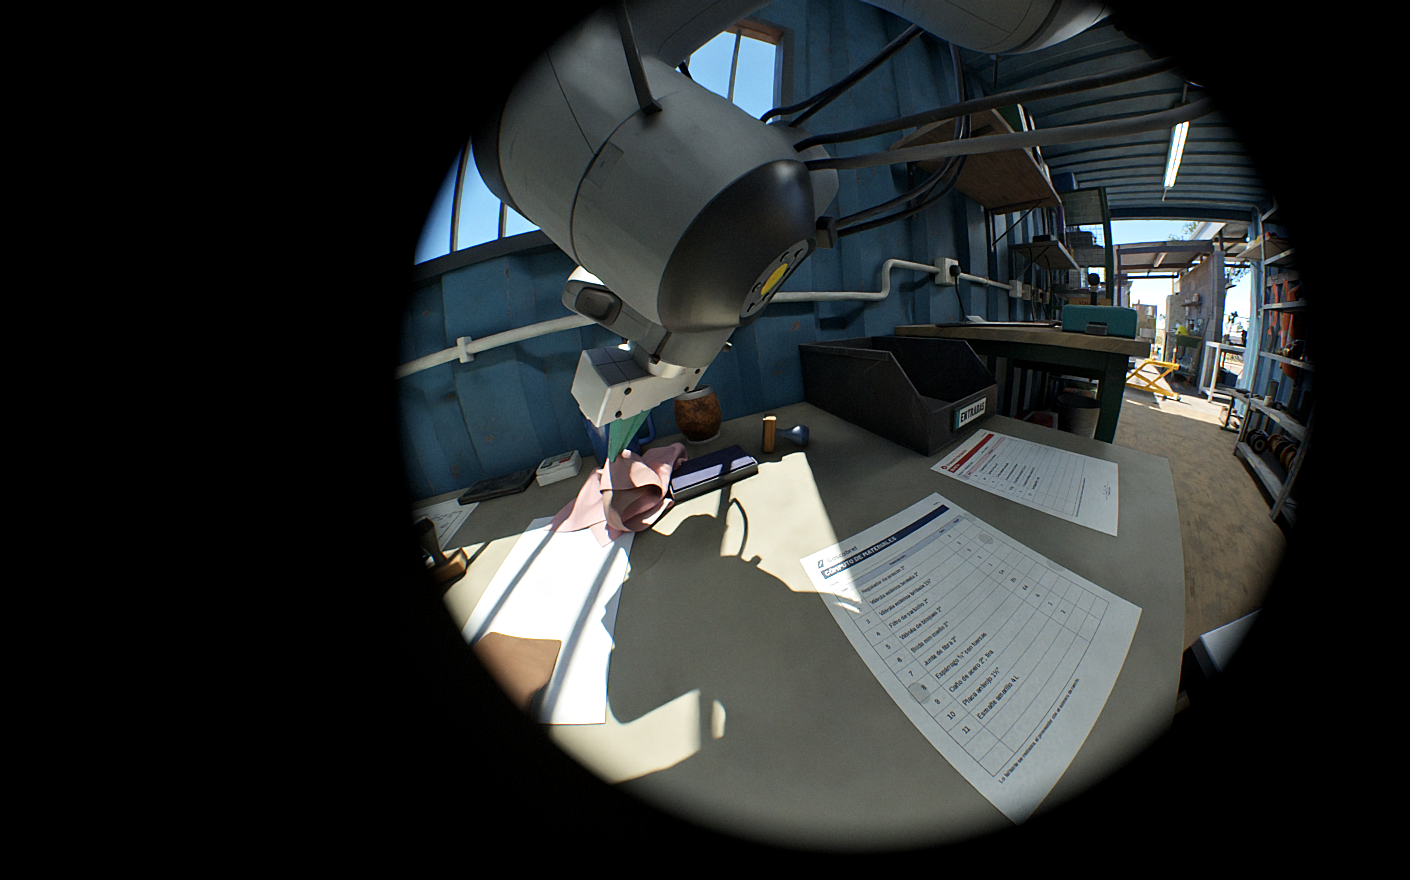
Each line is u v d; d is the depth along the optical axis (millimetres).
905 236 755
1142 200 1575
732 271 76
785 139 89
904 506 242
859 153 558
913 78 599
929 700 81
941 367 519
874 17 461
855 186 577
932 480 280
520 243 196
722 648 108
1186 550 549
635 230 54
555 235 54
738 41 302
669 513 228
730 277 77
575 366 329
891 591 153
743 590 153
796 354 572
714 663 98
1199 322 2396
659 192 51
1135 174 1250
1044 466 274
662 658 91
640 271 62
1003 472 277
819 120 501
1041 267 1565
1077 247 1468
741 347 519
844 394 455
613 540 176
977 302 1016
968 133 142
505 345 216
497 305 194
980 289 1019
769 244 79
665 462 271
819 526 222
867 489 273
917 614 134
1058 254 1157
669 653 96
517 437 244
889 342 622
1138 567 115
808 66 421
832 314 651
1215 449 1049
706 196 56
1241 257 820
